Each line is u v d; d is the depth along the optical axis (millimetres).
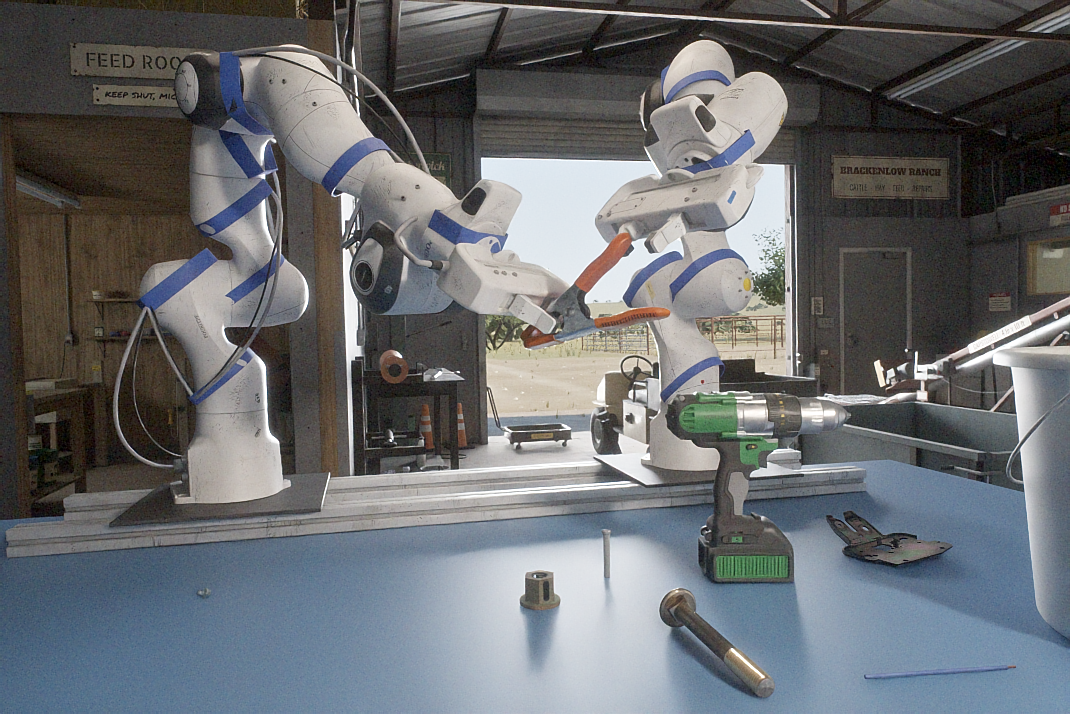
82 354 7131
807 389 5271
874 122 8757
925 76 7974
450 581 919
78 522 1097
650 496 1270
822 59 8376
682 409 886
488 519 1204
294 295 1228
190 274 1151
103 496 1271
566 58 8080
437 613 816
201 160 1113
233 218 1140
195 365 1183
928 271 8935
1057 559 702
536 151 7859
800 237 8472
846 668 665
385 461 5788
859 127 8722
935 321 8975
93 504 1267
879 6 6974
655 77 7701
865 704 602
